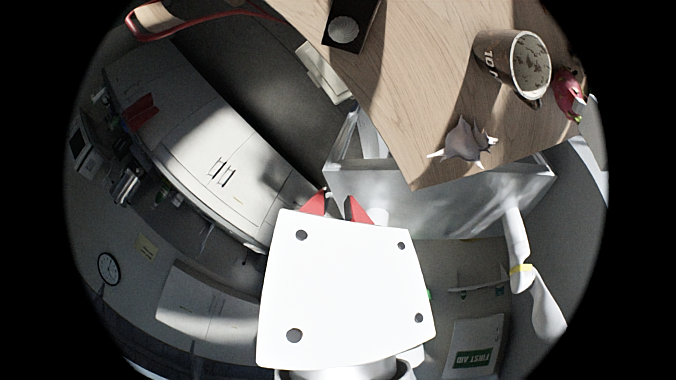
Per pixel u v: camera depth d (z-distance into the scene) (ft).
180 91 2.111
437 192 1.331
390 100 0.721
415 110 0.715
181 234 2.851
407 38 0.447
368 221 0.414
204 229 3.494
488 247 2.806
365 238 0.273
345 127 2.116
